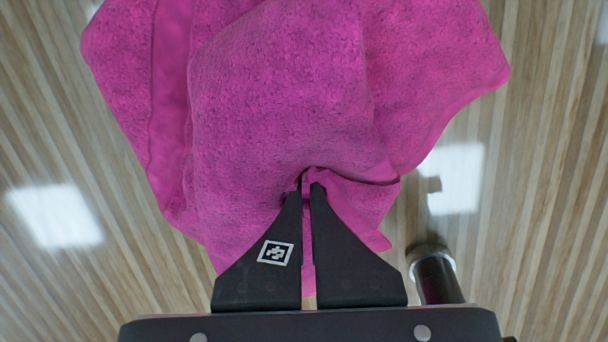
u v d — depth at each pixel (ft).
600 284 1.006
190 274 0.985
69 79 0.716
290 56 0.514
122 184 0.840
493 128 0.768
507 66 0.629
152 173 0.774
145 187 0.844
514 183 0.837
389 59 0.604
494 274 0.984
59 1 0.644
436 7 0.536
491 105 0.743
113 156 0.803
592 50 0.686
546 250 0.941
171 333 0.435
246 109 0.545
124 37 0.609
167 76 0.667
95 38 0.606
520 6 0.648
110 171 0.823
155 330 0.438
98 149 0.795
